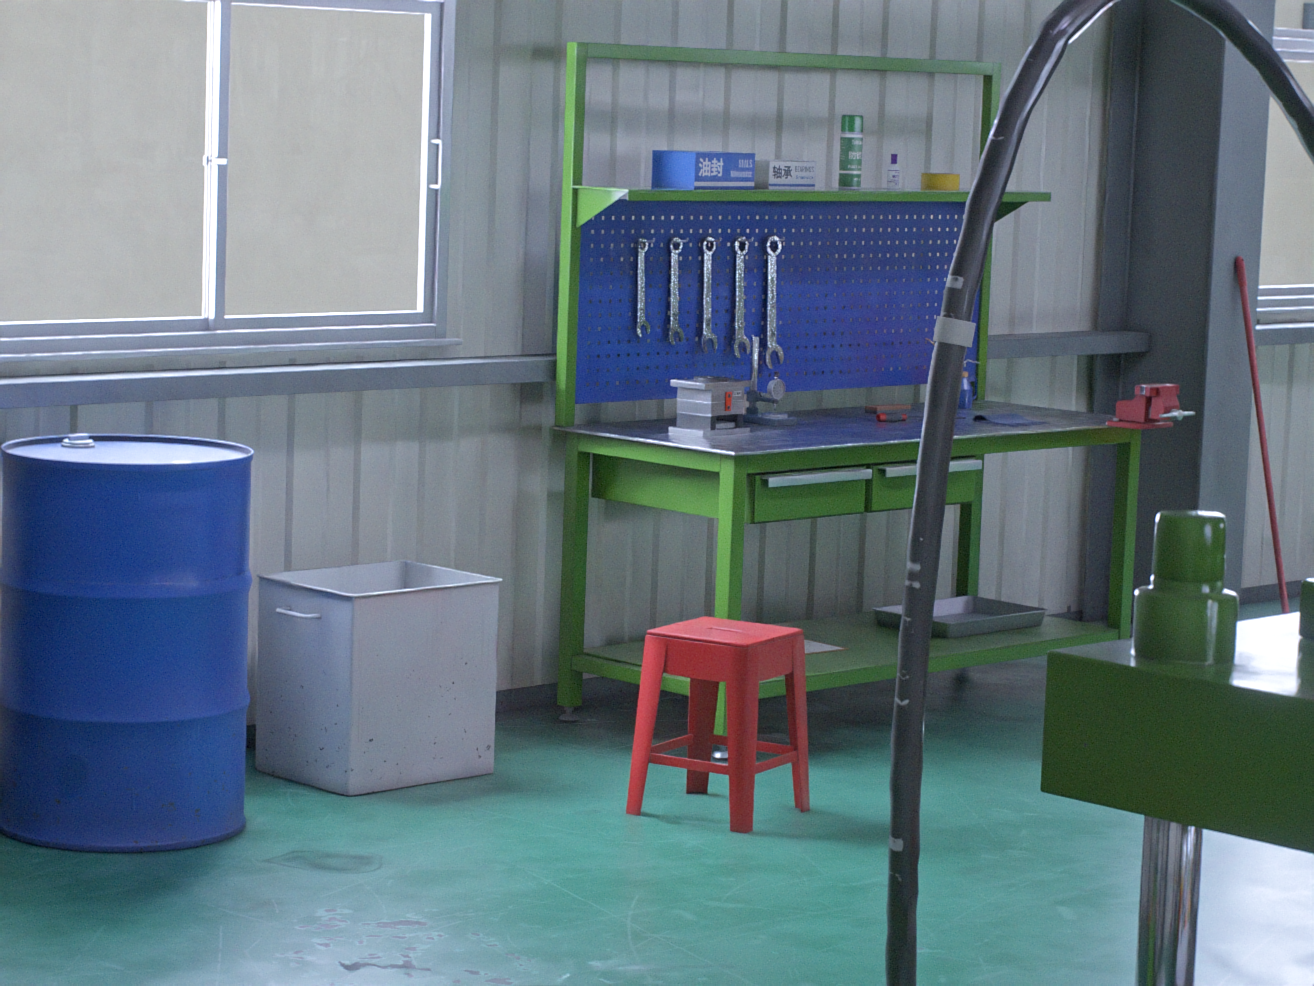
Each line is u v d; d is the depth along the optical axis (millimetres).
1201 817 2569
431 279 8721
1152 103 10659
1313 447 11752
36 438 7594
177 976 6306
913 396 10177
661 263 9036
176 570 7240
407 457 8753
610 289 8911
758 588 9776
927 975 6510
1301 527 11756
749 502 8493
